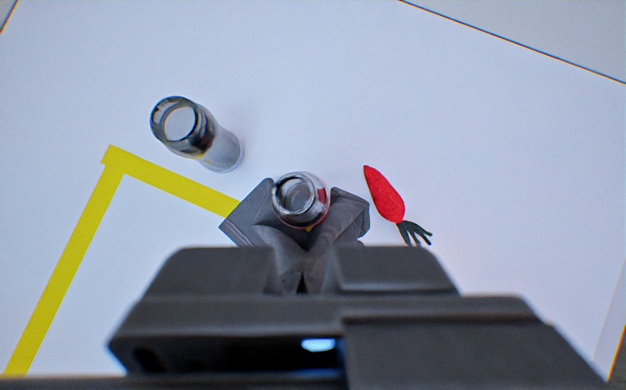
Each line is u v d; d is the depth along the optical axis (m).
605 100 0.340
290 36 0.357
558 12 0.294
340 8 0.358
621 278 0.325
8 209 0.345
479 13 0.331
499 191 0.334
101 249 0.338
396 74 0.349
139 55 0.359
